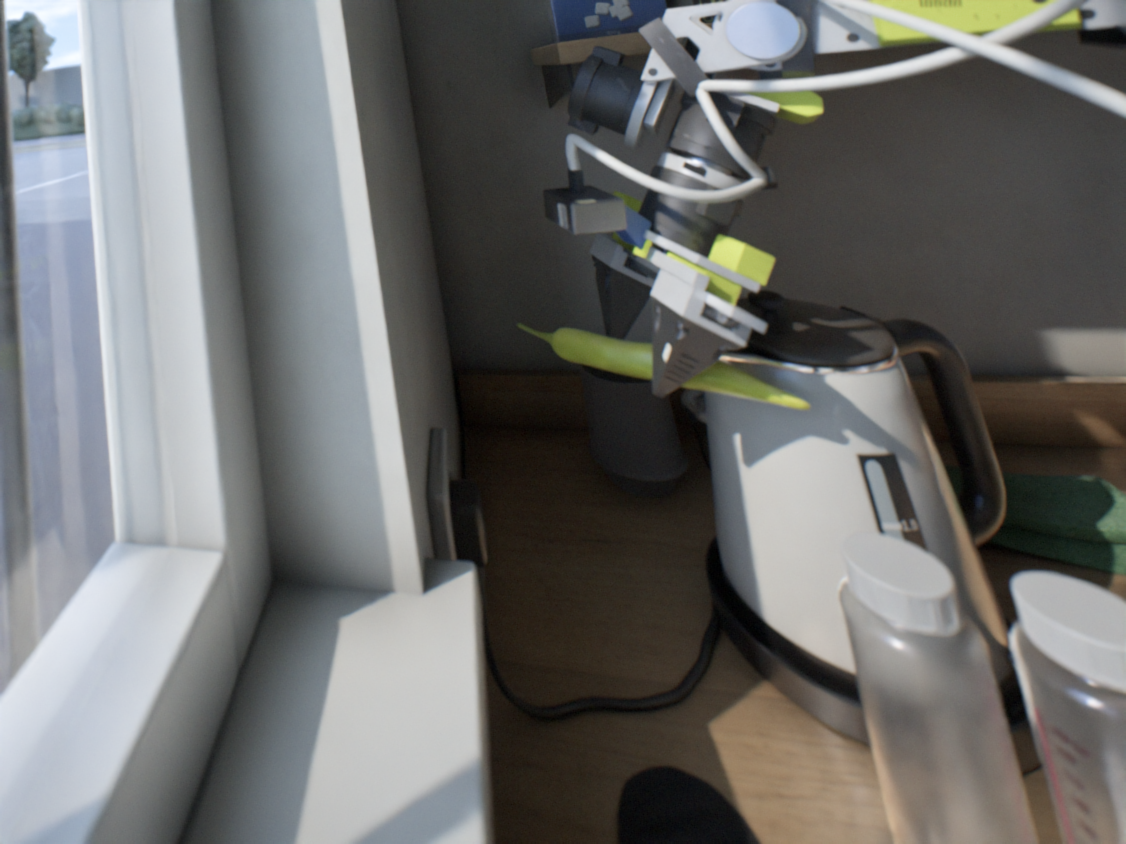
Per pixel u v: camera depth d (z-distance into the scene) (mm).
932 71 677
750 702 406
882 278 670
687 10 459
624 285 499
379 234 398
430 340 589
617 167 436
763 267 399
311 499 366
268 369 382
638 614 478
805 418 416
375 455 359
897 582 302
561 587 511
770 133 456
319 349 375
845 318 459
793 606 410
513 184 789
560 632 471
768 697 407
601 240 532
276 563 368
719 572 487
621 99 495
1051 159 640
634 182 749
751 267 399
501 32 813
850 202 685
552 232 770
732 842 335
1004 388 617
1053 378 614
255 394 383
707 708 405
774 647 421
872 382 409
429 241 755
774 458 425
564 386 730
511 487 638
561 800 365
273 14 407
